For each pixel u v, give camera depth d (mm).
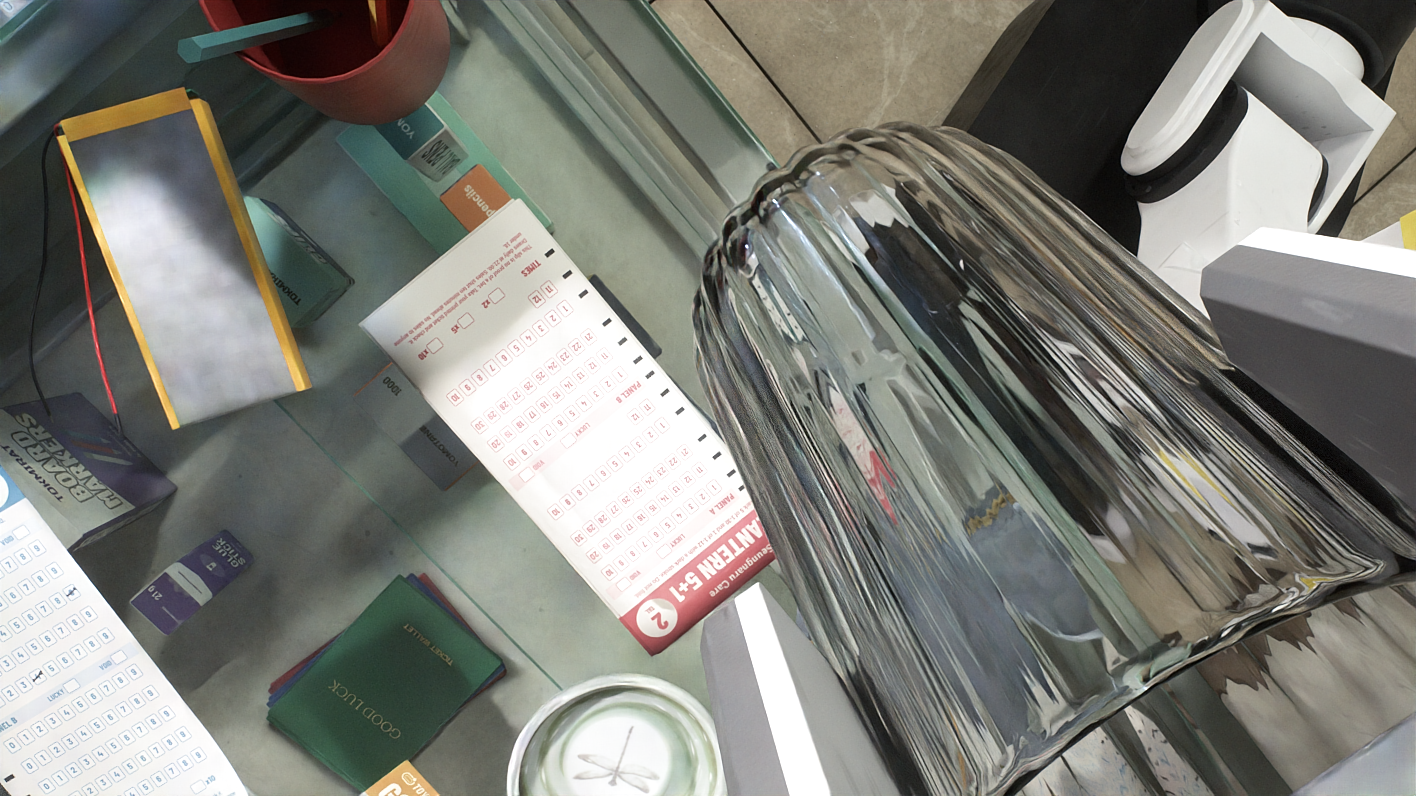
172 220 374
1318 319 81
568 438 414
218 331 383
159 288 377
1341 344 79
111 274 374
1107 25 1065
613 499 421
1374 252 81
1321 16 929
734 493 428
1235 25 932
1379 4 910
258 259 382
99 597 398
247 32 301
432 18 342
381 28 358
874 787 85
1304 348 85
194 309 380
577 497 418
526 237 400
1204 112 920
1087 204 1090
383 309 396
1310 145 952
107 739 407
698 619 434
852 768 82
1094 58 1068
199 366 383
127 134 368
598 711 429
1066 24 1058
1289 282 86
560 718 423
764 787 74
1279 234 93
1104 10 1062
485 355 404
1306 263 86
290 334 393
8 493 387
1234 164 886
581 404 413
